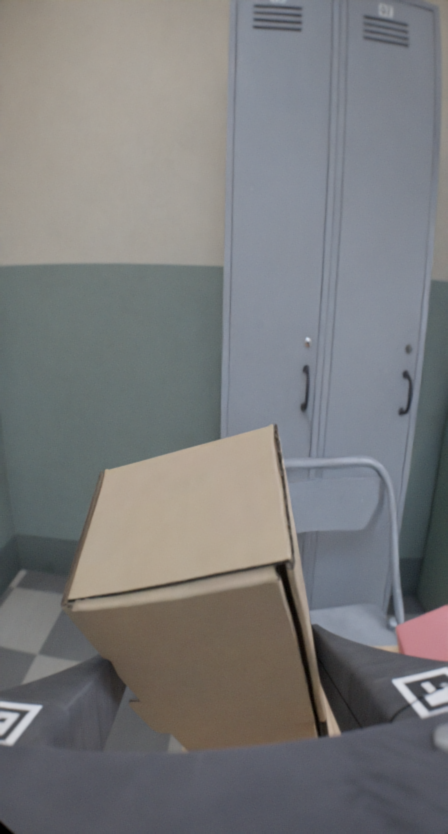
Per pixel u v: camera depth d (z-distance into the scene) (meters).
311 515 0.933
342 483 0.926
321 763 0.055
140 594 0.104
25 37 1.239
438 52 0.823
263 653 0.119
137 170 1.345
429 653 0.346
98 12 1.222
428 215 0.912
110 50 1.254
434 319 1.419
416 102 0.855
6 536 1.610
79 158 1.340
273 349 0.999
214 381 1.502
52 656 1.294
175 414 1.536
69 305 1.457
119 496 0.134
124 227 1.390
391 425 1.032
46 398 1.541
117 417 1.547
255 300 0.974
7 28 1.227
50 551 1.677
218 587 0.099
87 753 0.059
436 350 1.444
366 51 0.835
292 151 0.896
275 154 0.899
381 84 0.851
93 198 1.370
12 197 1.373
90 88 1.285
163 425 1.548
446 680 0.083
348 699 0.103
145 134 1.317
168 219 1.379
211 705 0.145
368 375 1.005
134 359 1.494
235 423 1.046
